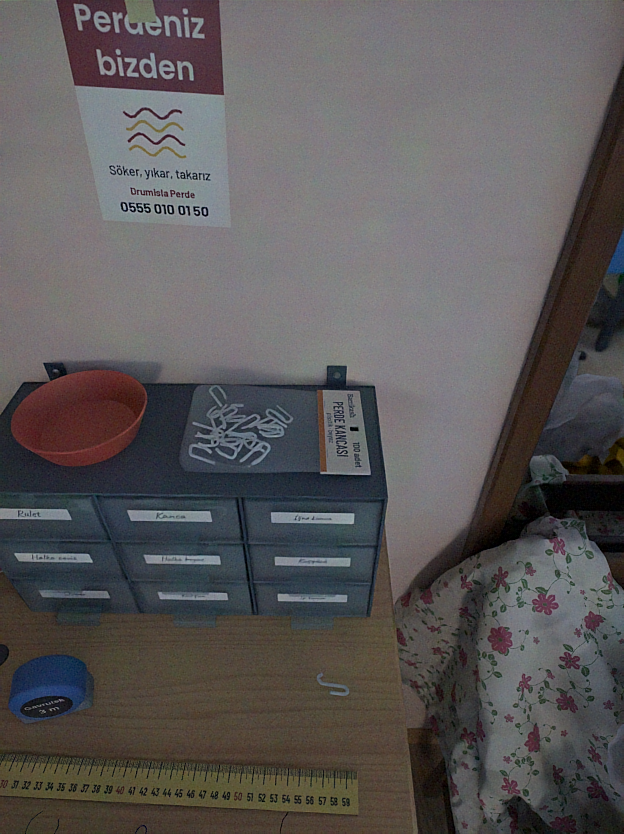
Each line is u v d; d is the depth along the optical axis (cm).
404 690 105.4
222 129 38.3
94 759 45.5
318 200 41.6
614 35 34.2
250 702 49.4
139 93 36.9
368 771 45.2
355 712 48.8
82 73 36.1
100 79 36.3
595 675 57.6
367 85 36.3
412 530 70.1
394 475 62.9
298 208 42.0
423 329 49.3
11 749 46.5
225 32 34.5
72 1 33.5
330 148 39.1
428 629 75.5
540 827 69.0
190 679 51.0
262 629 54.8
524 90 36.4
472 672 70.7
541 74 35.7
